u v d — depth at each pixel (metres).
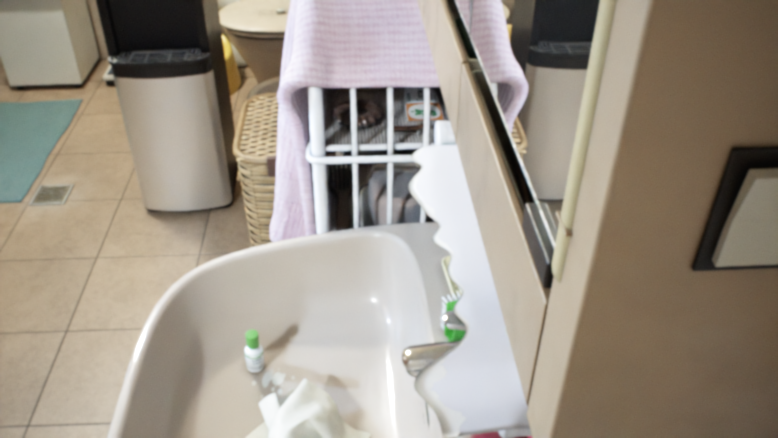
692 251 0.226
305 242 1.086
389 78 0.978
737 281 0.235
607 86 0.207
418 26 0.987
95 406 1.790
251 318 1.099
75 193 2.557
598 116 0.215
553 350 0.273
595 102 0.217
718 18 0.179
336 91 1.190
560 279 0.260
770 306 0.243
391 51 0.986
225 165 2.387
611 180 0.208
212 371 1.029
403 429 0.944
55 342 1.967
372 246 1.087
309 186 1.112
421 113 1.120
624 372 0.259
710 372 0.263
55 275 2.195
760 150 0.202
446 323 0.776
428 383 0.554
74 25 3.139
